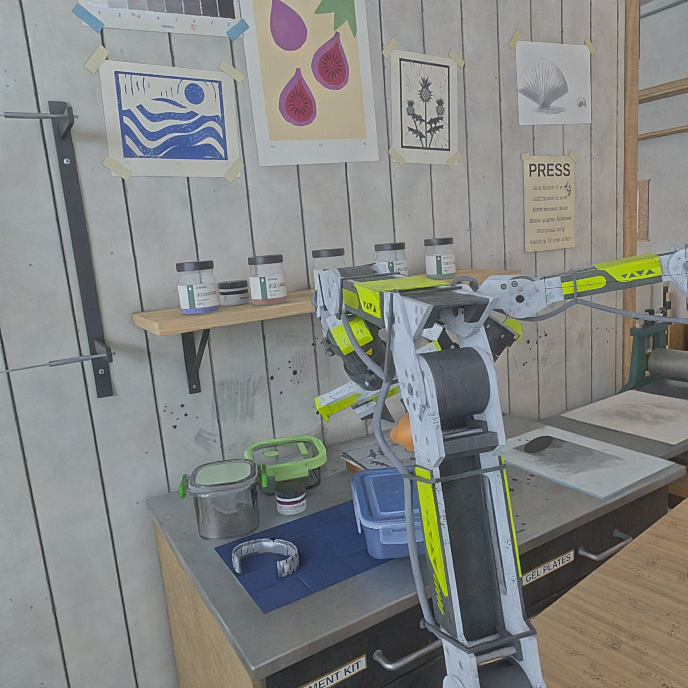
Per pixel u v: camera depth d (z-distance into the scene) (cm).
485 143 151.6
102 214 107.3
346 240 134.0
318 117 126.7
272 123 121.6
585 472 110.8
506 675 46.8
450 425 50.6
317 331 133.1
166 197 112.7
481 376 46.4
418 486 48.9
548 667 68.7
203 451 122.7
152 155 110.4
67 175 103.1
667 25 378.7
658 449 128.6
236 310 102.4
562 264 172.1
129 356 112.7
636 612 76.8
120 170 107.8
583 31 164.9
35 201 101.6
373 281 59.2
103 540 114.4
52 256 104.0
